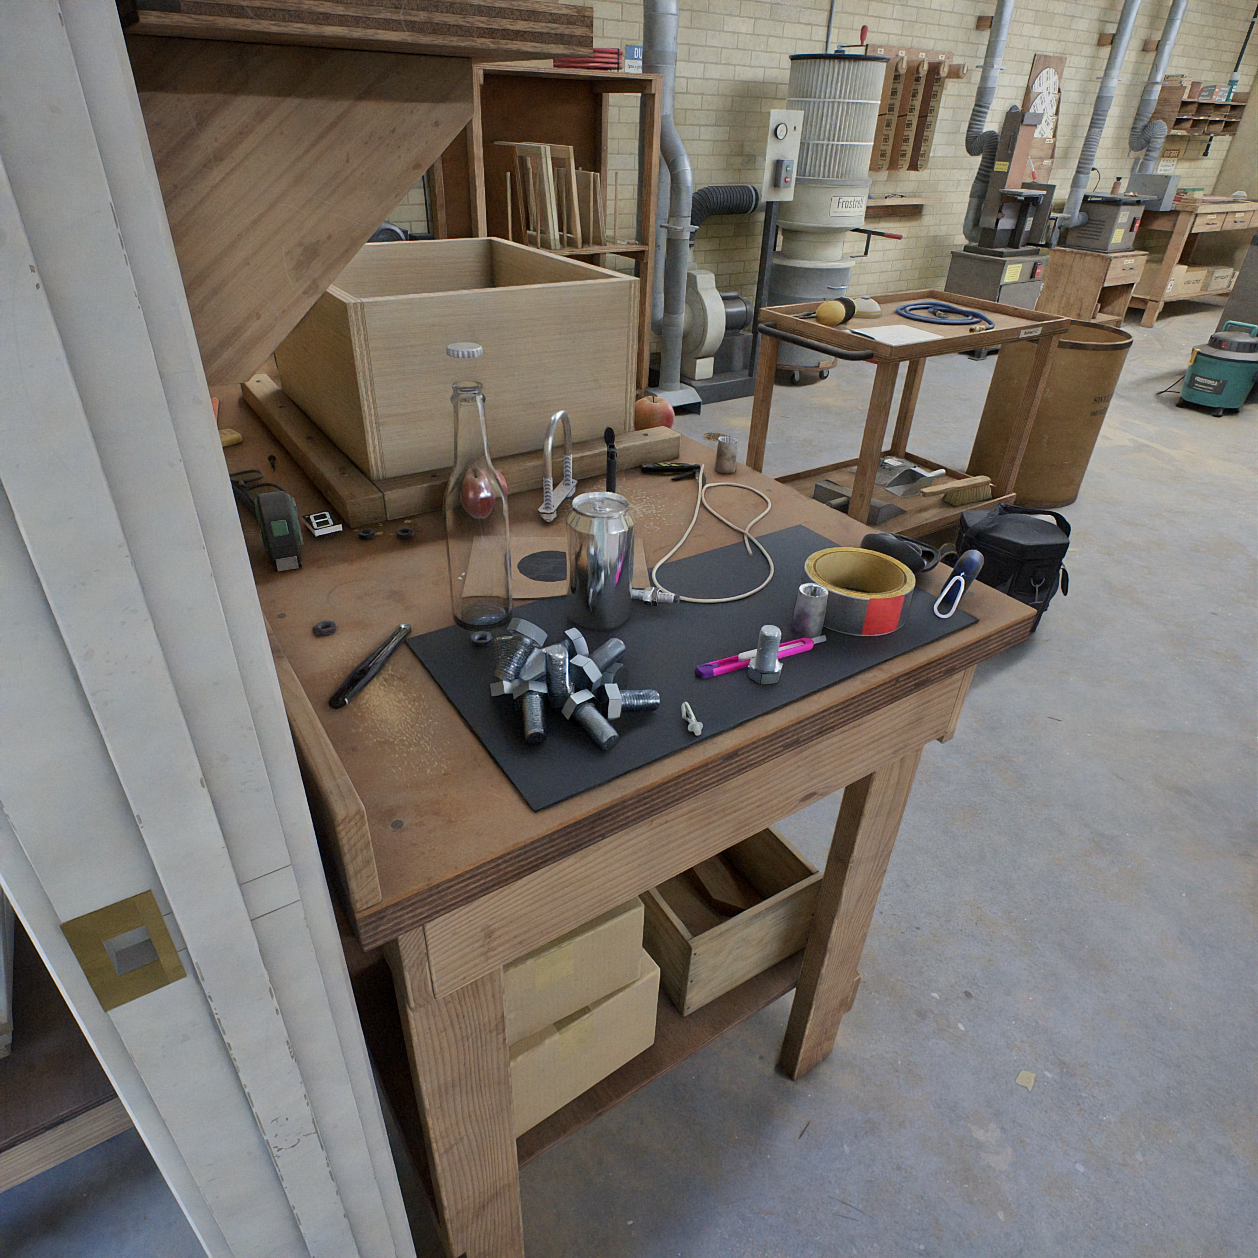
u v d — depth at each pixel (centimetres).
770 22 417.9
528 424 110.3
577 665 66.8
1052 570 230.2
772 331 247.4
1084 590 273.0
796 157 393.0
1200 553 299.9
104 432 29.9
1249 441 412.2
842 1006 126.2
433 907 55.2
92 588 31.2
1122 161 632.1
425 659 74.9
